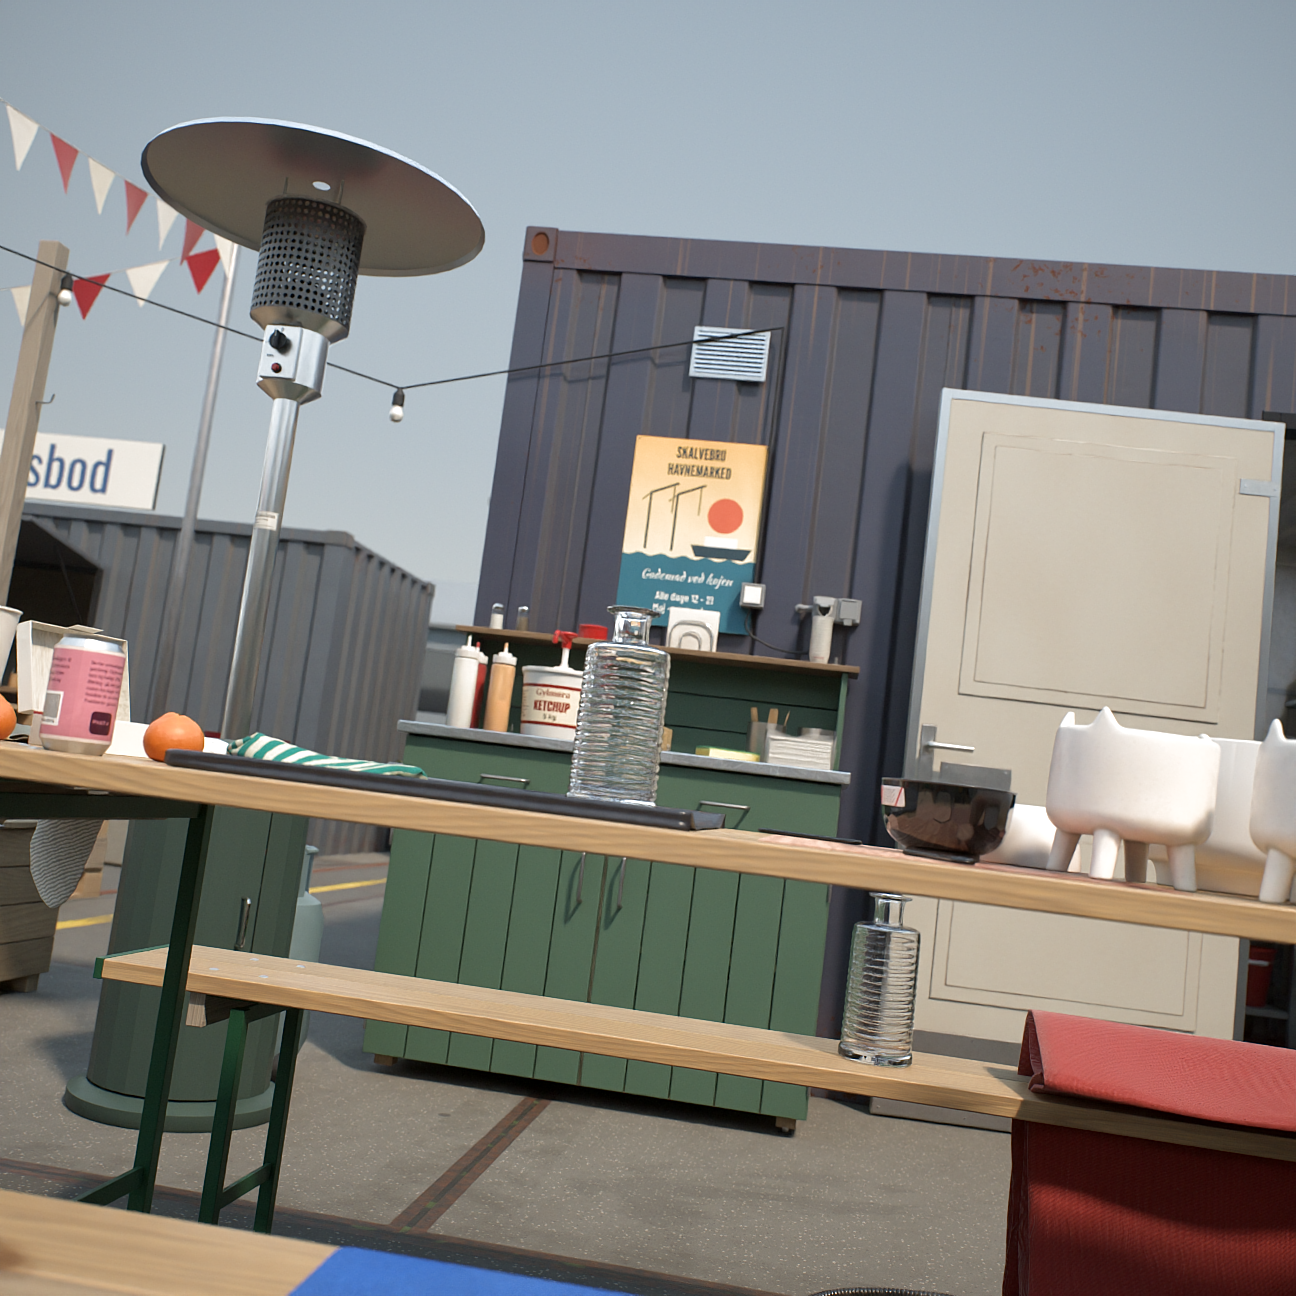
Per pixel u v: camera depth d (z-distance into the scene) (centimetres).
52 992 398.3
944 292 409.3
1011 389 403.8
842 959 387.4
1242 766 131.4
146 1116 161.8
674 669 400.5
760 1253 241.3
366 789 120.4
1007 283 407.0
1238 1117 165.7
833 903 389.8
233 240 343.6
